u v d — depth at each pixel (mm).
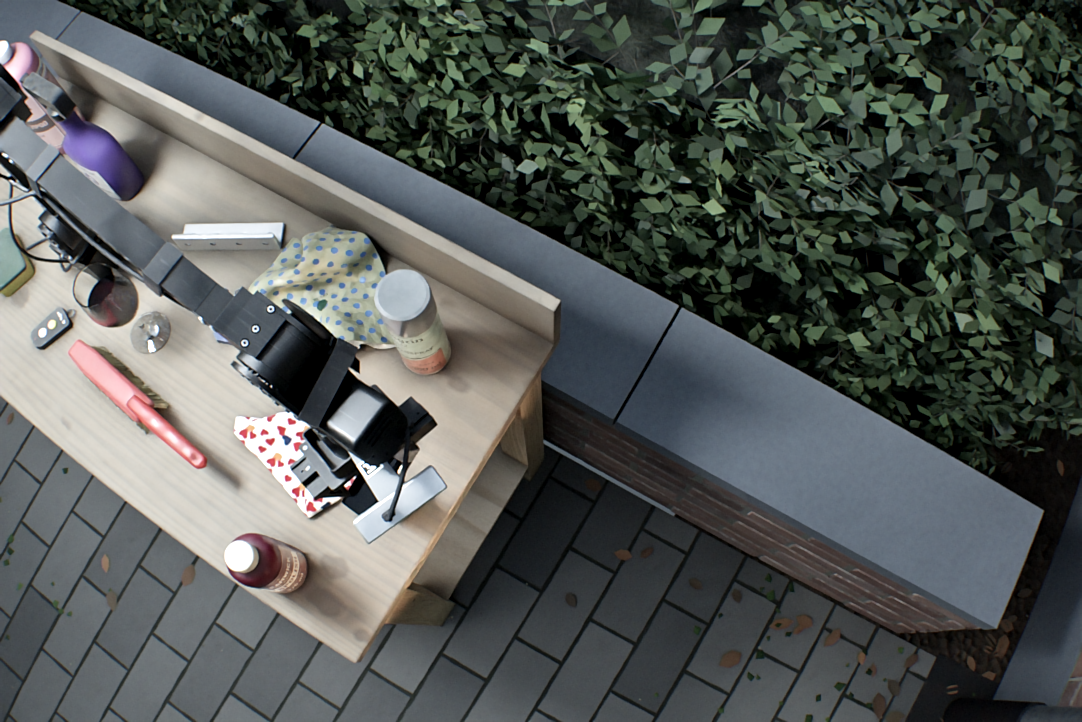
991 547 1328
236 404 1115
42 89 987
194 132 1167
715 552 1821
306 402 728
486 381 1120
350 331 1108
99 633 1772
